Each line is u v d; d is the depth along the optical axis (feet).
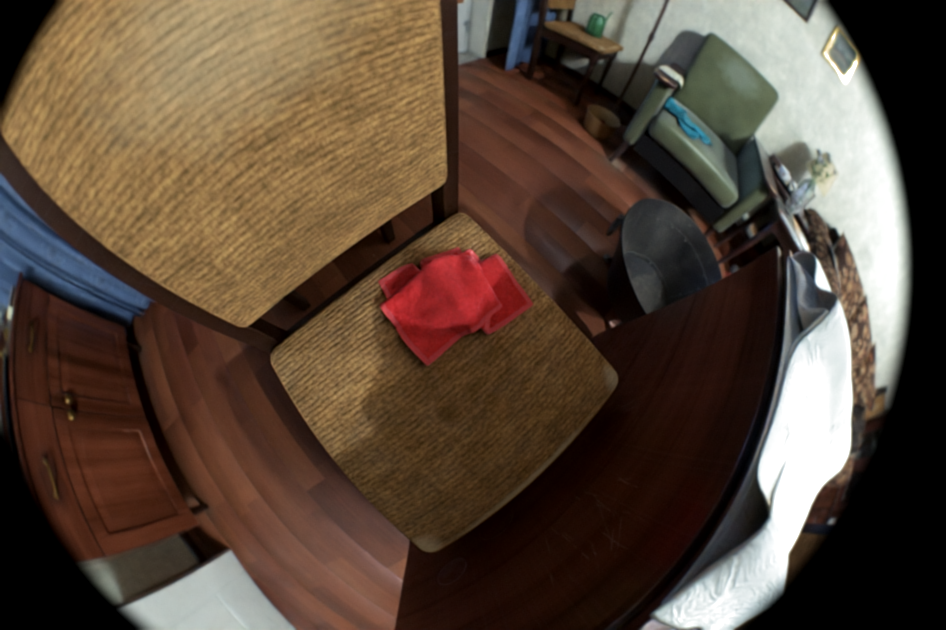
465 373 1.226
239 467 2.047
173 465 1.821
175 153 0.369
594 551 0.471
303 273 1.022
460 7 4.238
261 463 2.119
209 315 0.814
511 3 4.253
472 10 4.404
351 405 1.121
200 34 0.232
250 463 2.096
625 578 0.278
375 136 0.781
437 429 1.114
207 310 0.744
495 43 5.218
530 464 1.041
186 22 0.188
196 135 0.387
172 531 0.828
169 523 0.882
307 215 0.811
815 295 0.313
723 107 2.459
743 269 0.853
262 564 1.449
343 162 0.776
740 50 1.579
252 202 0.628
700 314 1.066
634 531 0.432
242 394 2.430
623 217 2.302
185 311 0.706
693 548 0.211
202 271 0.623
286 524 1.821
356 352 1.216
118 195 0.292
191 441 2.055
